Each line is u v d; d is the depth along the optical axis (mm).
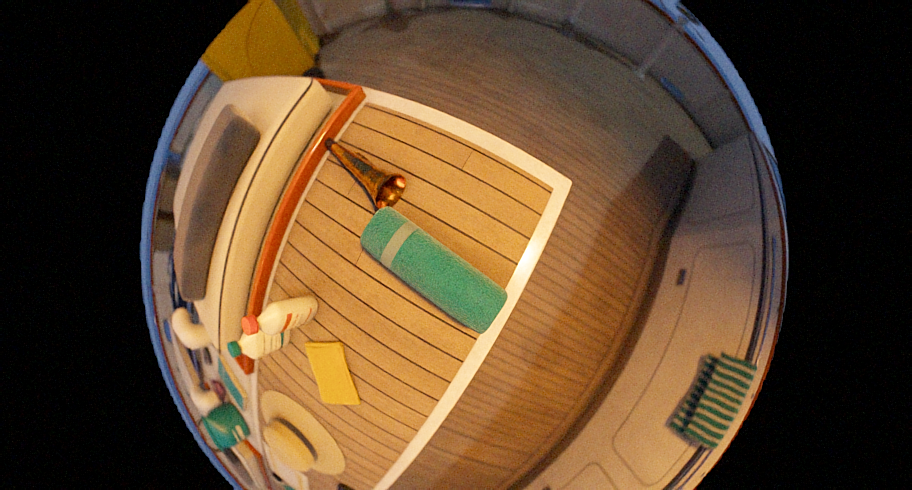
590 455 633
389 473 340
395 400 350
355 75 1028
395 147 376
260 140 256
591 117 1011
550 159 992
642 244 971
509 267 364
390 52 1039
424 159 374
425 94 1013
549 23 1071
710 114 766
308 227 367
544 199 371
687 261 698
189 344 194
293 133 307
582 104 1016
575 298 955
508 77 1022
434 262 285
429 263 284
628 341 907
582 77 1032
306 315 322
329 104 353
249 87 270
